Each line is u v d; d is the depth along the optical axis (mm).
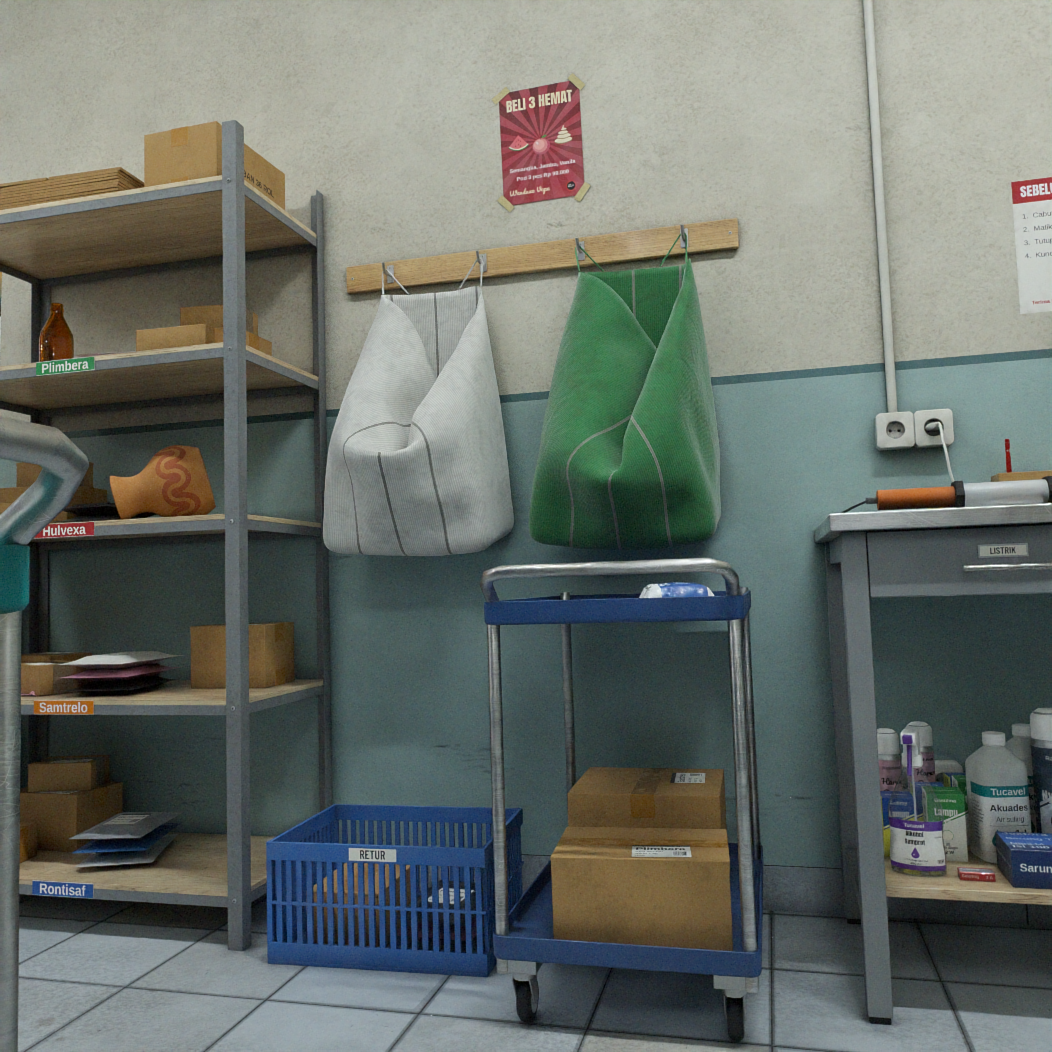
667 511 1943
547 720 2236
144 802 2501
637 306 2215
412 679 2330
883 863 1549
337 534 2144
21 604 541
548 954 1531
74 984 1799
